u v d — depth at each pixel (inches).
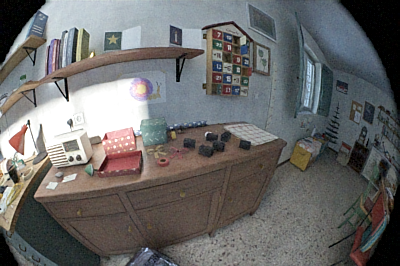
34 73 9.85
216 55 27.05
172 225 26.51
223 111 38.87
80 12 8.65
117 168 18.79
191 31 20.09
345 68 40.51
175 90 30.59
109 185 15.39
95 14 11.73
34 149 17.95
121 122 28.84
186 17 21.25
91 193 14.27
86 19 11.31
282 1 18.80
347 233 18.25
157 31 21.32
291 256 25.29
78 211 14.27
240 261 29.12
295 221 38.08
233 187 27.72
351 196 35.06
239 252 32.16
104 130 27.73
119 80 24.03
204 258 31.43
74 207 14.52
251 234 37.75
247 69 32.61
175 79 29.22
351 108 56.27
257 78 37.75
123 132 26.72
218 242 36.51
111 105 25.93
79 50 12.25
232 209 34.07
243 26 26.50
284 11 24.35
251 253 31.01
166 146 25.84
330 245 19.67
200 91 33.16
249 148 24.08
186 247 35.13
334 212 33.18
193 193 23.19
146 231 24.02
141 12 16.83
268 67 36.17
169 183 19.90
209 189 24.47
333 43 24.63
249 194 33.93
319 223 32.42
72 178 15.38
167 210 22.84
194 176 21.39
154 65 25.63
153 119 27.82
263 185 35.06
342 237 18.81
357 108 47.64
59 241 12.49
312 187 53.21
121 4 13.16
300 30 21.44
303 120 65.60
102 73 21.44
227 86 32.39
